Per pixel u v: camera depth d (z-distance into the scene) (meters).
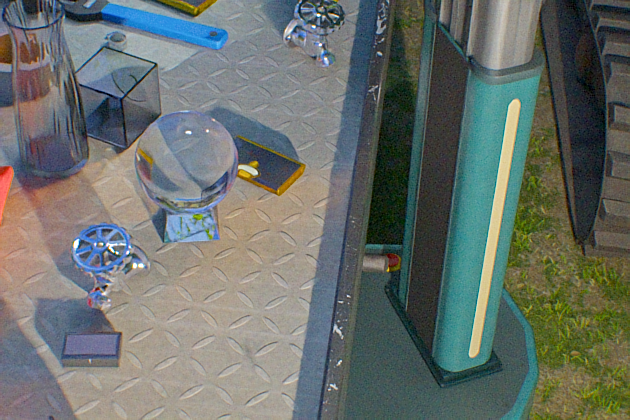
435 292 2.080
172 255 1.329
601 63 2.512
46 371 1.208
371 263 1.964
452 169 1.887
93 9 1.646
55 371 1.209
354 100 1.532
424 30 1.864
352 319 1.293
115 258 1.219
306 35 1.559
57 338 1.240
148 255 1.328
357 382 2.145
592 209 2.763
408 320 2.237
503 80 1.709
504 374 2.163
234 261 1.324
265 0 1.692
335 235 1.356
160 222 1.366
